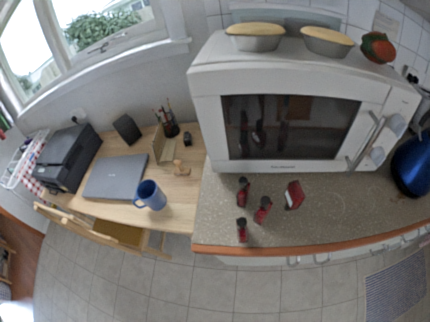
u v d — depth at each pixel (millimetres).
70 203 628
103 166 711
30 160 655
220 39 335
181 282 1003
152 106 791
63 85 620
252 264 827
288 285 900
